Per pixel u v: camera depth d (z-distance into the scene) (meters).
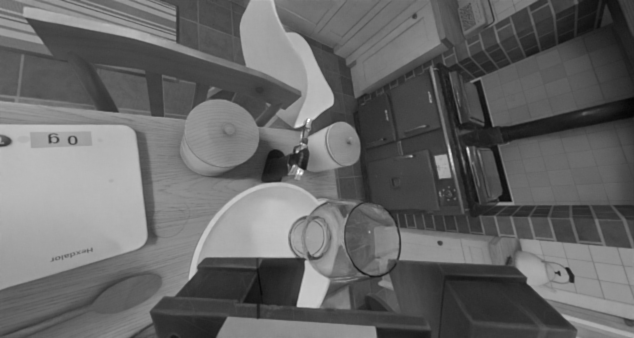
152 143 0.388
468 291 0.061
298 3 1.424
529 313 0.054
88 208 0.310
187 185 0.410
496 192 1.274
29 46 0.801
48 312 0.281
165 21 1.120
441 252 1.368
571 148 1.276
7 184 0.270
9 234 0.264
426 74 1.357
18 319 0.266
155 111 0.481
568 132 1.286
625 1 0.861
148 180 0.374
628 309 1.122
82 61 0.325
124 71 0.968
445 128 1.226
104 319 0.310
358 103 2.095
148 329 0.337
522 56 1.413
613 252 1.155
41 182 0.288
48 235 0.283
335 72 1.961
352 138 0.491
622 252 1.133
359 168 1.905
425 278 0.081
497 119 1.562
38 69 0.807
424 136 1.405
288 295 0.110
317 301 0.400
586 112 1.143
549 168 1.349
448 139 1.216
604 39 1.181
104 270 0.320
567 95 1.290
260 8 0.569
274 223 0.485
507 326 0.051
